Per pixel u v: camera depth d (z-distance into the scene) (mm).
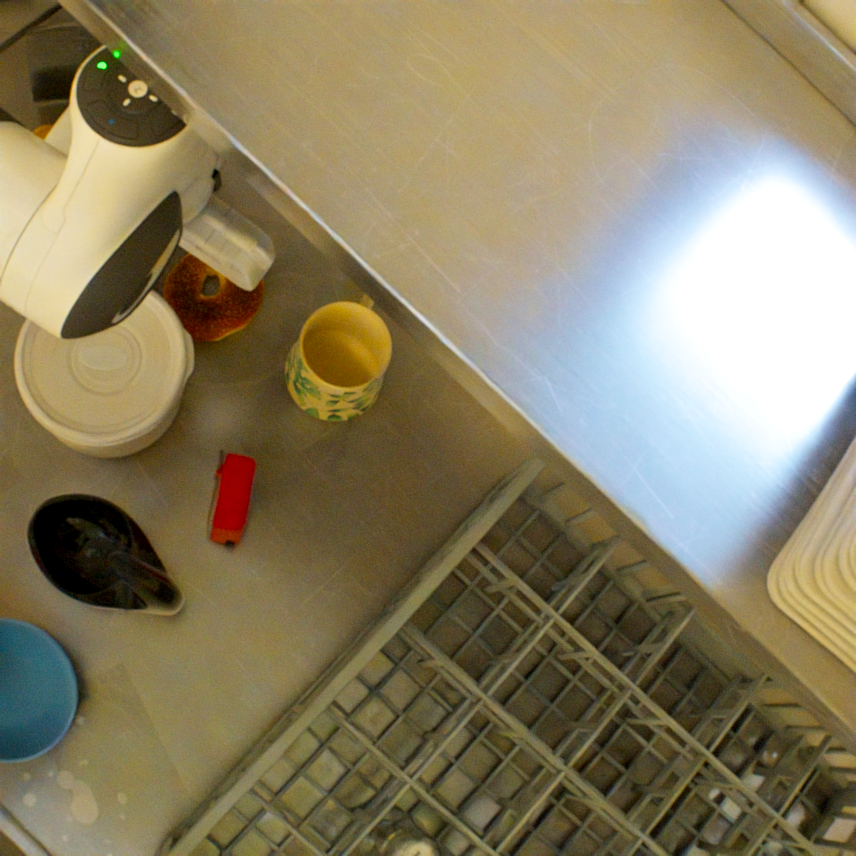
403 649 991
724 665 1019
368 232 523
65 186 566
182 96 523
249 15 542
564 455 516
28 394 862
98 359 889
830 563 469
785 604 511
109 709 911
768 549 526
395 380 1064
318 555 997
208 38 533
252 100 528
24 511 941
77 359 886
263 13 544
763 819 1024
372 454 1037
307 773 937
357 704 966
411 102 549
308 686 961
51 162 589
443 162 544
